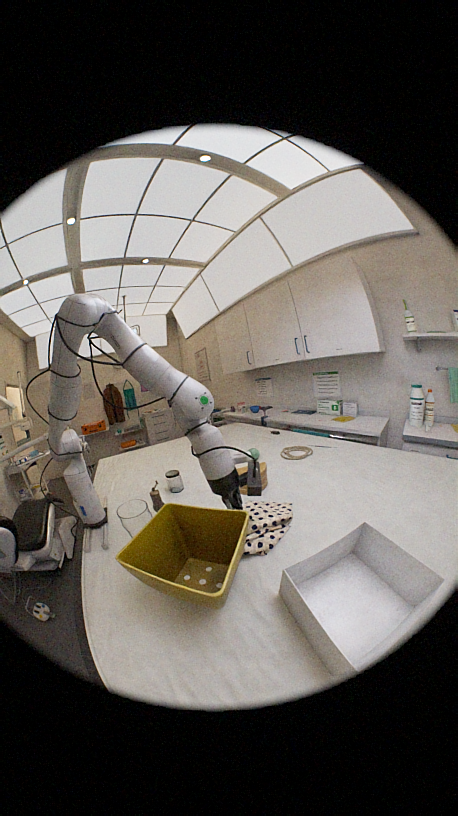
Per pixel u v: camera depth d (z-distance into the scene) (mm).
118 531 487
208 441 383
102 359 3345
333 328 1011
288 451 925
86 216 582
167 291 2625
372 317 740
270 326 1493
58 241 690
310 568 239
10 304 1028
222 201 839
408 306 614
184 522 379
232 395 2824
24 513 875
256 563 336
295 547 355
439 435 488
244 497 625
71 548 1085
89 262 1268
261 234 1240
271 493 616
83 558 341
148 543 298
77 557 341
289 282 1161
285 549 358
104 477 930
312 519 434
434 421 645
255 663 83
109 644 98
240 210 974
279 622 168
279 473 743
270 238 1215
